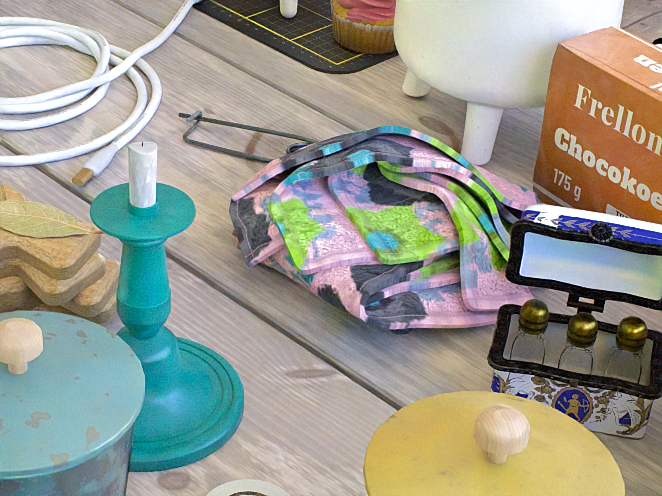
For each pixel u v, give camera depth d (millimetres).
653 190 854
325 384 774
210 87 1041
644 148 850
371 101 1041
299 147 969
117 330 802
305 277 809
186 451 712
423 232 827
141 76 1048
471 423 603
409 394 771
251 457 724
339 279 796
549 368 743
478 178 845
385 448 595
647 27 2984
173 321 812
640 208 868
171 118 1000
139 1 1155
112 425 597
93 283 775
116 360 630
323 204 844
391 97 1048
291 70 1073
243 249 833
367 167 875
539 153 926
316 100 1037
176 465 712
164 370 721
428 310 801
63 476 588
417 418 611
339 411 757
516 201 872
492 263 826
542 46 916
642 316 844
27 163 935
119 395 611
